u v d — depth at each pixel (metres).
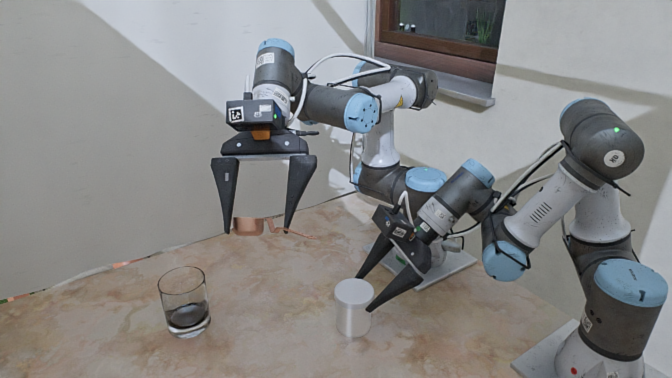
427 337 0.817
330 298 0.914
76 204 0.931
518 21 1.379
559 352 0.743
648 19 1.091
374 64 0.869
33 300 0.909
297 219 1.204
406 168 1.032
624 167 0.571
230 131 1.068
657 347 1.268
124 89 0.900
